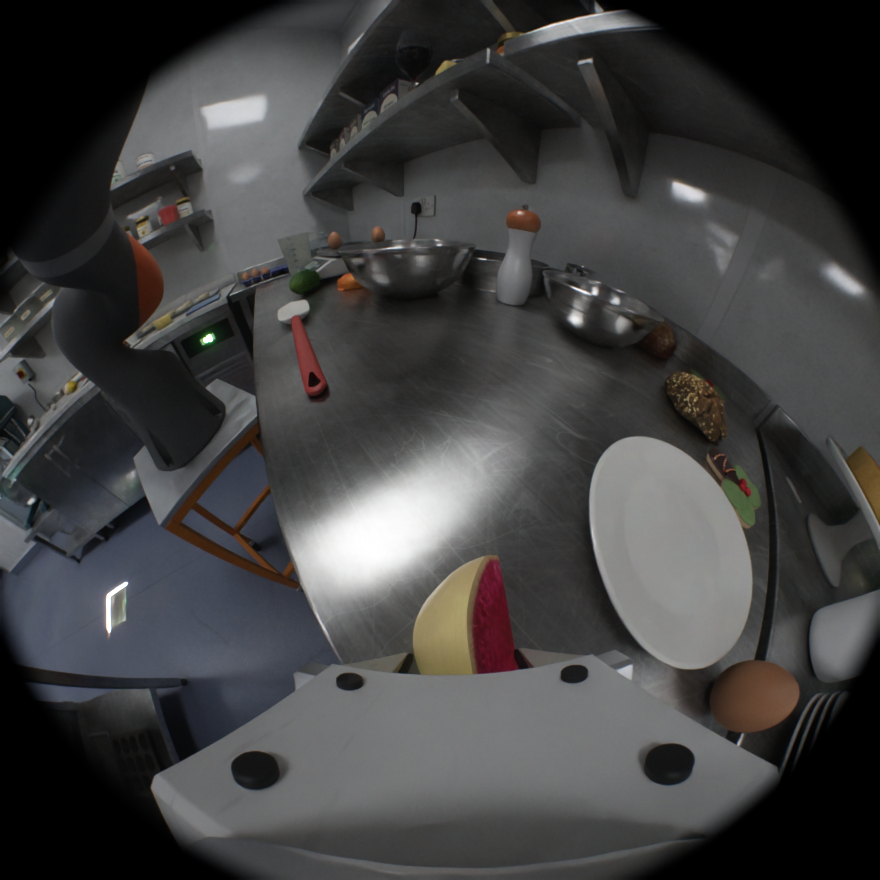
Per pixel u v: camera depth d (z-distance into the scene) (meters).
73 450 0.362
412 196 0.683
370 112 0.325
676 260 0.254
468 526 0.130
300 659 0.634
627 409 0.206
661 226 0.236
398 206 0.775
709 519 0.117
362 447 0.163
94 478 0.503
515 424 0.183
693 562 0.099
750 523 0.108
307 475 0.147
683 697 0.052
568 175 0.299
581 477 0.152
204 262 0.787
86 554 0.529
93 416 0.424
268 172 0.643
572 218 0.370
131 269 0.120
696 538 0.109
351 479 0.147
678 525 0.117
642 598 0.089
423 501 0.139
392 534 0.126
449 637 0.068
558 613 0.098
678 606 0.084
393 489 0.144
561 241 0.430
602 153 0.210
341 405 0.191
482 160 0.405
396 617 0.098
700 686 0.052
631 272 0.348
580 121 0.177
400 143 0.389
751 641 0.055
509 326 0.311
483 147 0.370
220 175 0.483
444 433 0.174
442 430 0.176
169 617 0.572
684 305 0.291
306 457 0.156
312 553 0.115
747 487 0.127
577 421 0.189
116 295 0.120
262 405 0.192
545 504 0.139
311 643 0.684
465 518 0.133
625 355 0.296
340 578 0.108
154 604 0.578
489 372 0.228
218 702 0.412
